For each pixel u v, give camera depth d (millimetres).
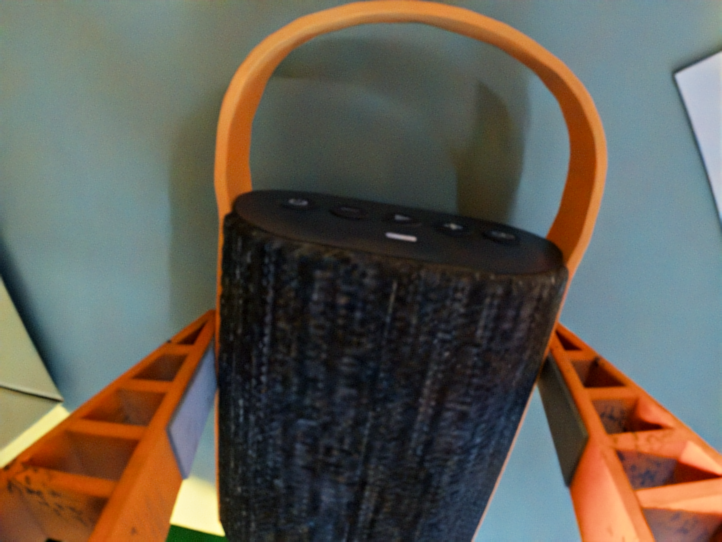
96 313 144
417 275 89
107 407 94
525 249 101
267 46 87
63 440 84
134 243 135
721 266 124
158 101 120
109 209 132
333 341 95
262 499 113
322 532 116
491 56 111
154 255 136
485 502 118
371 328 93
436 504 109
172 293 140
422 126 118
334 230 96
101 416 92
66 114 122
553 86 95
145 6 111
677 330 132
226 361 106
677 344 134
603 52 107
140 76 118
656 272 126
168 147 124
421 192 124
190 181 127
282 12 110
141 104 120
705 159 112
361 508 111
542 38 108
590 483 80
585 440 84
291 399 101
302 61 114
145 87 119
